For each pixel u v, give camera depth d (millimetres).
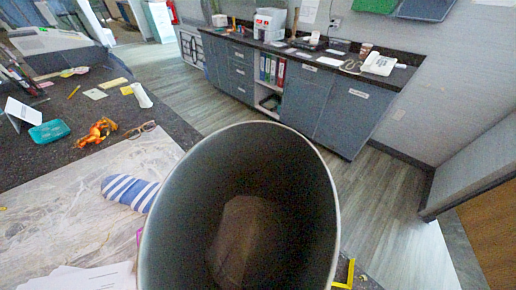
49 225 437
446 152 1525
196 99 2695
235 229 344
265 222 354
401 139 1727
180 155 616
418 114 1524
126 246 405
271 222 349
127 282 347
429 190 1472
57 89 962
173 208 206
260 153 319
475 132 1332
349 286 350
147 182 507
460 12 1098
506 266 810
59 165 578
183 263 208
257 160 330
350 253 1202
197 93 2835
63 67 1148
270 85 1978
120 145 647
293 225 314
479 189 1034
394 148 1820
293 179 302
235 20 2414
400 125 1668
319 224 208
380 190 1570
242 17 2322
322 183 214
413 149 1698
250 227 356
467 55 1167
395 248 1229
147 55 4169
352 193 1543
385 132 1800
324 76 1441
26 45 1007
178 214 218
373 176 1682
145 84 3042
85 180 534
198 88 2964
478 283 894
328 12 1600
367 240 1265
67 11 3856
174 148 640
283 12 1729
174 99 2684
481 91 1205
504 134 1080
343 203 1472
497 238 874
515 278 769
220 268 300
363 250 1217
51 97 898
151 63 3787
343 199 1499
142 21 4728
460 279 980
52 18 1597
